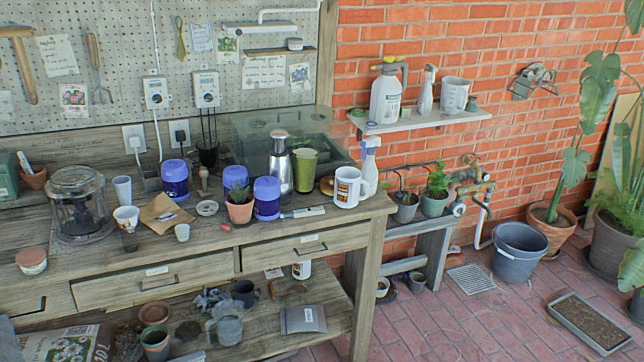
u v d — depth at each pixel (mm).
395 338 2254
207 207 1553
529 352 2228
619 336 2279
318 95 1943
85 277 1337
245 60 1765
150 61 1638
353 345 1985
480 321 2375
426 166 2443
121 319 1966
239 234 1455
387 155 2309
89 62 1566
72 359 1719
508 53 2289
